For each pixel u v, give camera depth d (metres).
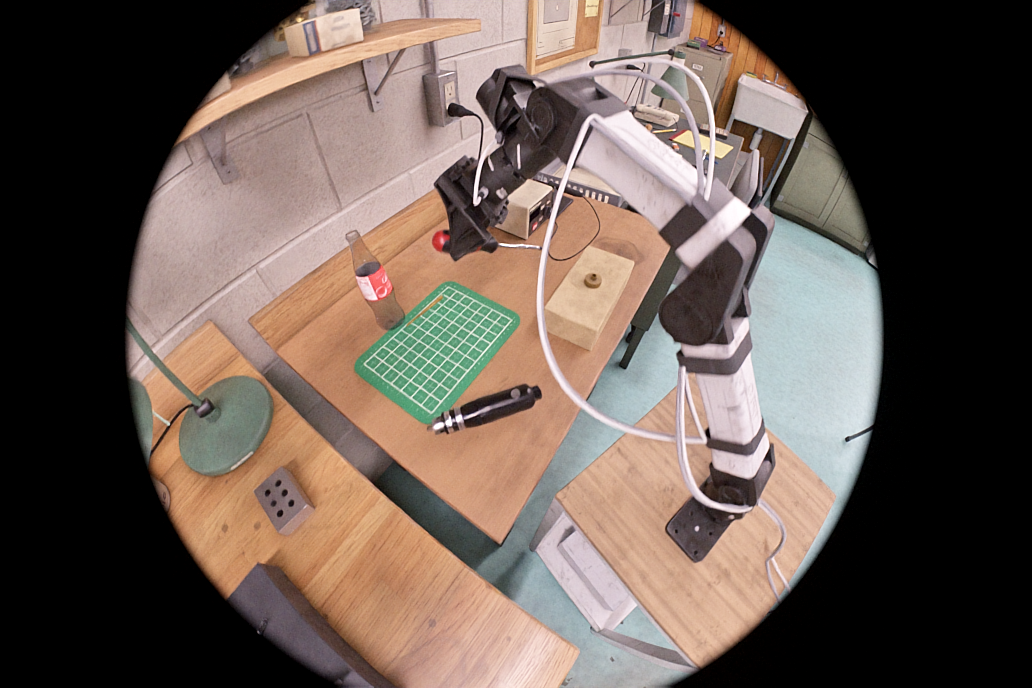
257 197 0.516
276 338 0.646
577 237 0.879
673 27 1.644
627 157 0.297
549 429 0.553
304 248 0.638
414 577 0.382
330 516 0.424
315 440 0.490
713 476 0.422
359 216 0.717
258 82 0.291
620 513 0.495
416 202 0.827
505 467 0.516
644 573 0.442
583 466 1.340
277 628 0.297
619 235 0.884
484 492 0.493
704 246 0.277
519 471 0.512
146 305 0.422
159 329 0.455
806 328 1.775
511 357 0.643
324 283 0.692
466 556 1.143
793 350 1.679
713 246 0.271
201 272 0.487
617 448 0.559
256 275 0.575
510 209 0.827
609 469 0.538
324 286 0.696
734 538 0.462
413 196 0.830
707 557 0.449
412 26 0.454
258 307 0.605
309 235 0.635
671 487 0.516
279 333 0.648
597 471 0.536
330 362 0.639
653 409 0.602
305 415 0.833
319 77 0.504
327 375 0.621
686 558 0.450
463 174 0.411
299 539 0.403
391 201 0.773
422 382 0.607
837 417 1.420
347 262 0.720
